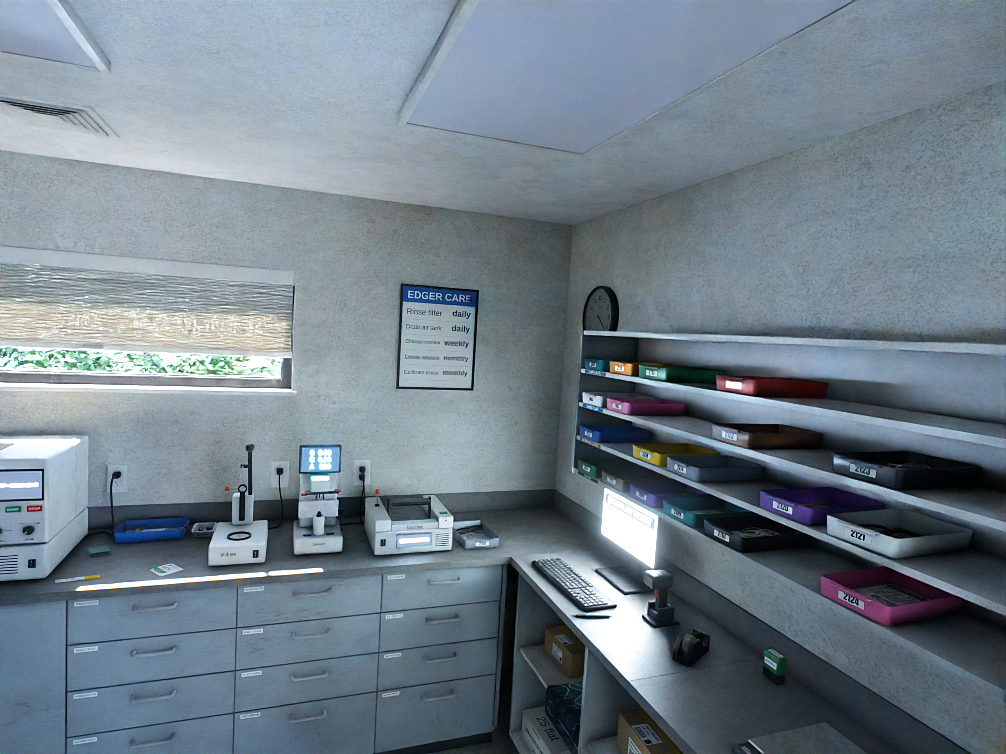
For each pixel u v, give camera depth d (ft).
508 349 10.288
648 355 8.100
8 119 6.315
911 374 4.683
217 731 7.243
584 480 9.779
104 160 7.894
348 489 9.570
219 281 8.740
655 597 7.246
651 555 7.104
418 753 8.440
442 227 9.711
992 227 4.204
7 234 7.779
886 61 3.994
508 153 6.536
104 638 6.740
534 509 10.597
